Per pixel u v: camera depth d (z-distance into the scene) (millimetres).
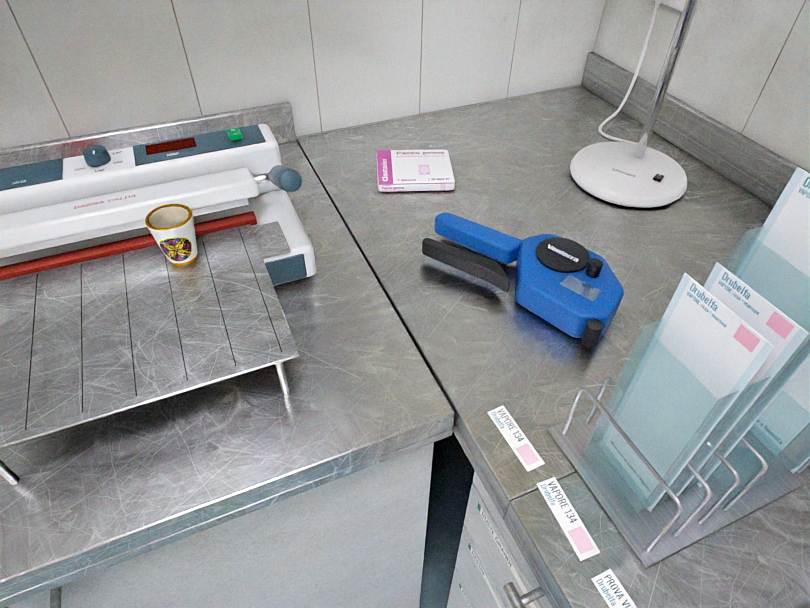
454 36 985
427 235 785
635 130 1028
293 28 865
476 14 974
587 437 545
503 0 977
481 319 666
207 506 495
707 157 932
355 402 576
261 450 534
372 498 702
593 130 1025
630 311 680
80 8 739
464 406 575
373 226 799
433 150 928
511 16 1004
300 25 866
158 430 548
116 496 498
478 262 690
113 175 645
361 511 714
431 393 586
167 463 522
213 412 564
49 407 482
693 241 785
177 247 593
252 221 689
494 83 1085
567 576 454
